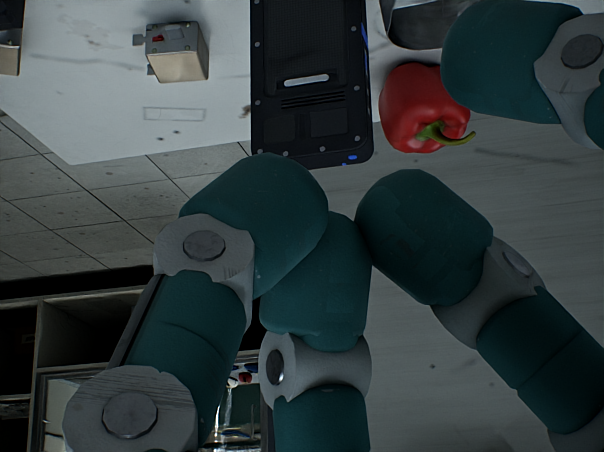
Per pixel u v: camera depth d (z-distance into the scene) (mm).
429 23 668
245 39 815
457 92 167
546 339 168
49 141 995
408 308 2065
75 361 4205
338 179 2214
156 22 788
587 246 2004
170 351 132
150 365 130
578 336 170
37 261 3845
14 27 724
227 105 928
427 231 171
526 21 156
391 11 594
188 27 785
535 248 2033
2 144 2821
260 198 155
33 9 766
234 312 143
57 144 1002
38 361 3898
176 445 121
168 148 1017
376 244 174
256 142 650
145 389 127
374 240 174
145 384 128
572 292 1980
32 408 3821
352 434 169
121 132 978
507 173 2106
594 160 2062
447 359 2005
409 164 2178
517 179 2095
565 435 169
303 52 665
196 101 919
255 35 680
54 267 3922
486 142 2145
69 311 4160
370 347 2059
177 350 133
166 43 782
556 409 168
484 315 174
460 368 1991
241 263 146
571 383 166
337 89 647
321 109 645
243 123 965
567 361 167
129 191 3179
